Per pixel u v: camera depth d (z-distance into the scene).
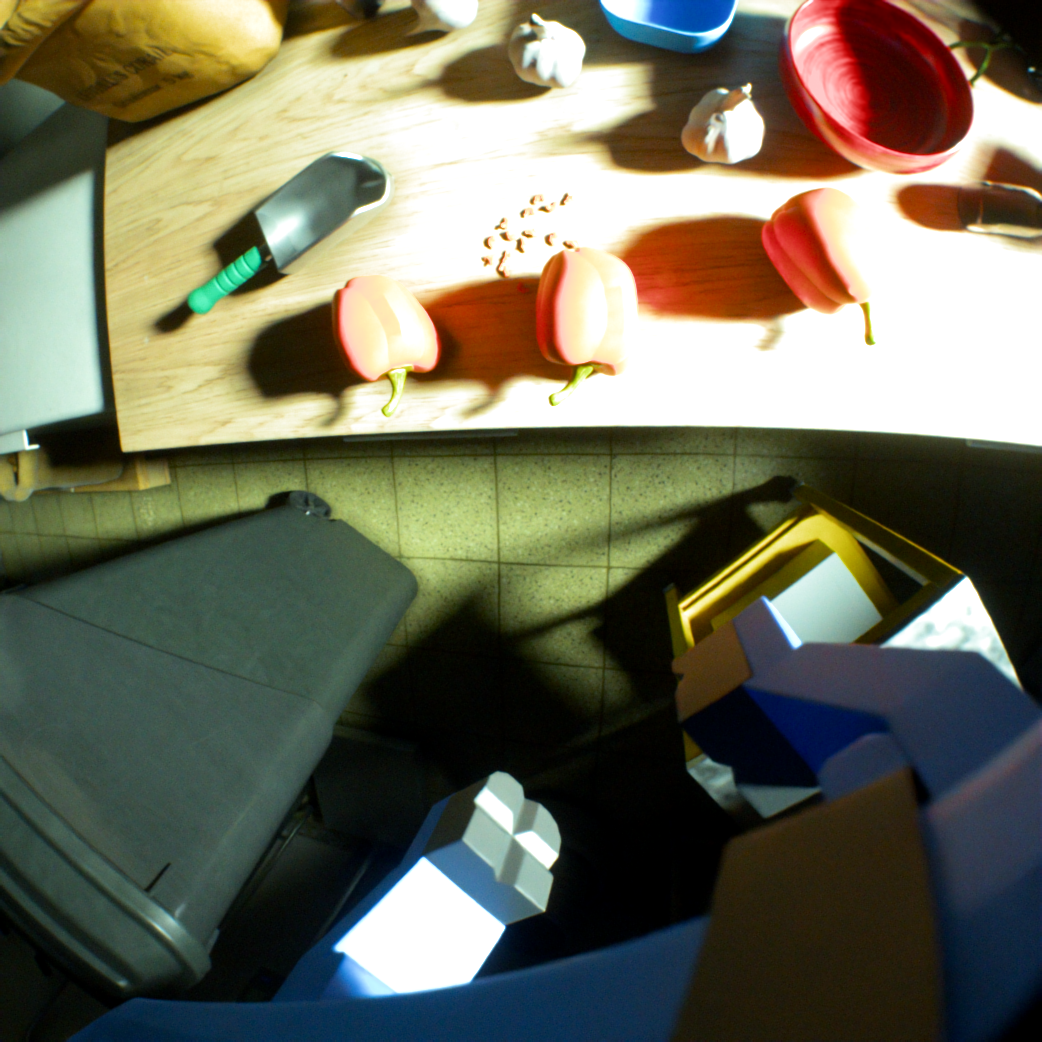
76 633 0.646
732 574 0.992
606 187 0.327
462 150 0.351
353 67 0.353
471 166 0.353
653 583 1.264
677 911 1.072
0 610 0.583
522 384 0.389
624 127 0.309
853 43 0.215
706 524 1.182
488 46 0.317
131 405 0.534
